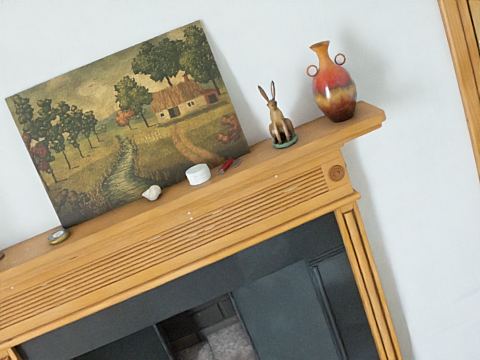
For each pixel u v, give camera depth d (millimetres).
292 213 1710
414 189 1835
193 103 1575
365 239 1788
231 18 1568
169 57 1545
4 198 1569
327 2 1611
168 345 2075
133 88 1542
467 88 1753
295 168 1673
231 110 1596
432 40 1709
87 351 1724
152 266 1664
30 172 1566
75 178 1554
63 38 1489
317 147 1550
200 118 1585
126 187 1581
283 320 1988
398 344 1931
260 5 1575
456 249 1935
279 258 1774
